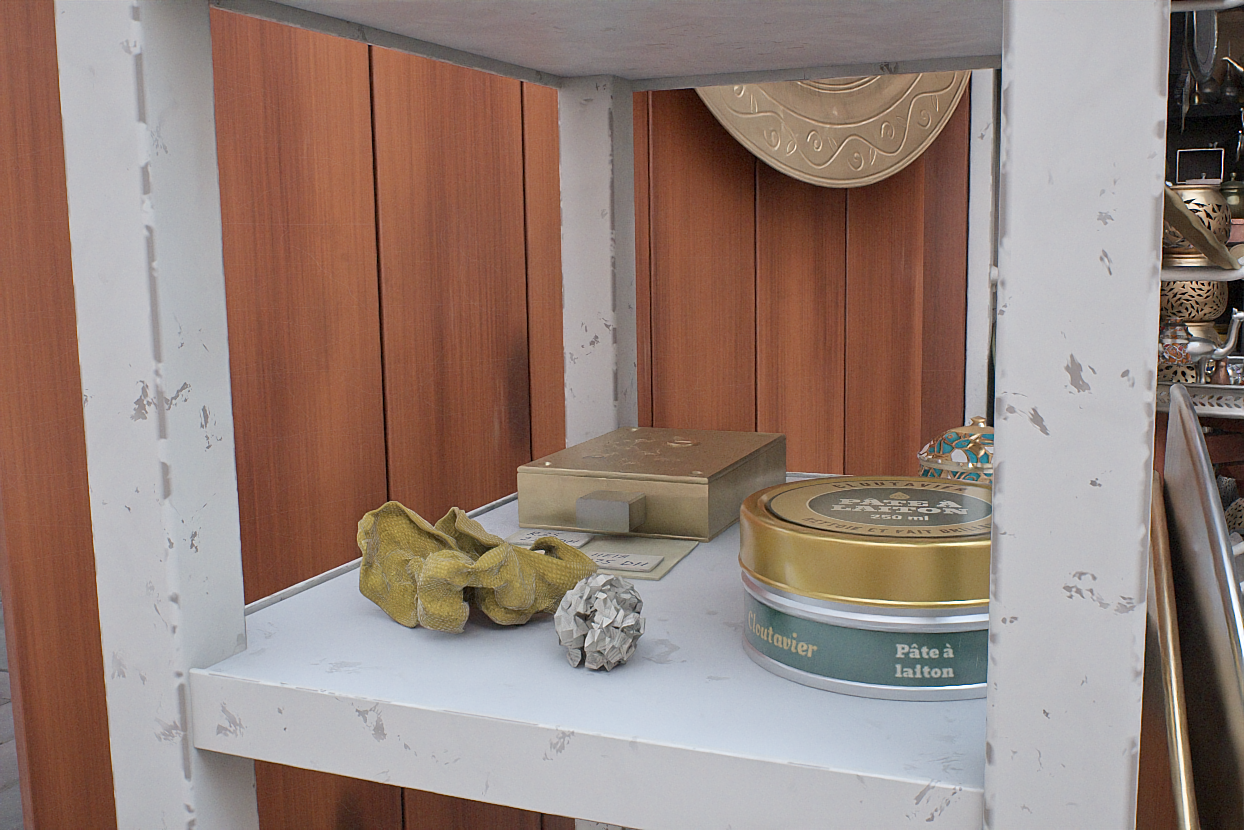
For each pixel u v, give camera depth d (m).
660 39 0.536
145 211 0.349
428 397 0.755
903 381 1.075
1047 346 0.259
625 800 0.317
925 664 0.339
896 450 1.077
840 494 0.400
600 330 0.668
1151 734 0.366
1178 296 1.279
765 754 0.307
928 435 1.126
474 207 0.764
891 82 0.974
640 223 0.856
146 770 0.377
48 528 0.614
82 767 0.636
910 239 1.063
